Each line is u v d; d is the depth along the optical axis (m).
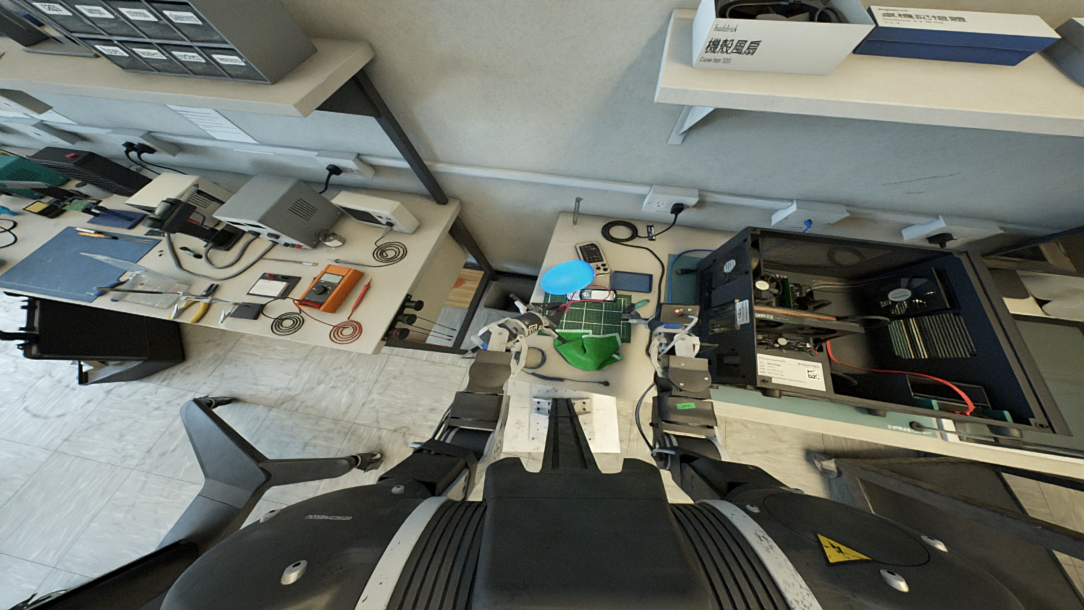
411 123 0.568
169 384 1.282
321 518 0.147
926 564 0.116
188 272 0.705
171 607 0.101
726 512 0.148
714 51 0.250
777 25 0.227
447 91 0.483
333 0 0.377
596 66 0.404
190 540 0.830
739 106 0.259
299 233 0.689
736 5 0.272
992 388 0.414
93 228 0.787
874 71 0.259
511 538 0.121
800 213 0.595
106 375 1.181
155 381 1.289
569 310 0.650
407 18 0.384
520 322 0.451
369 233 0.766
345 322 0.647
